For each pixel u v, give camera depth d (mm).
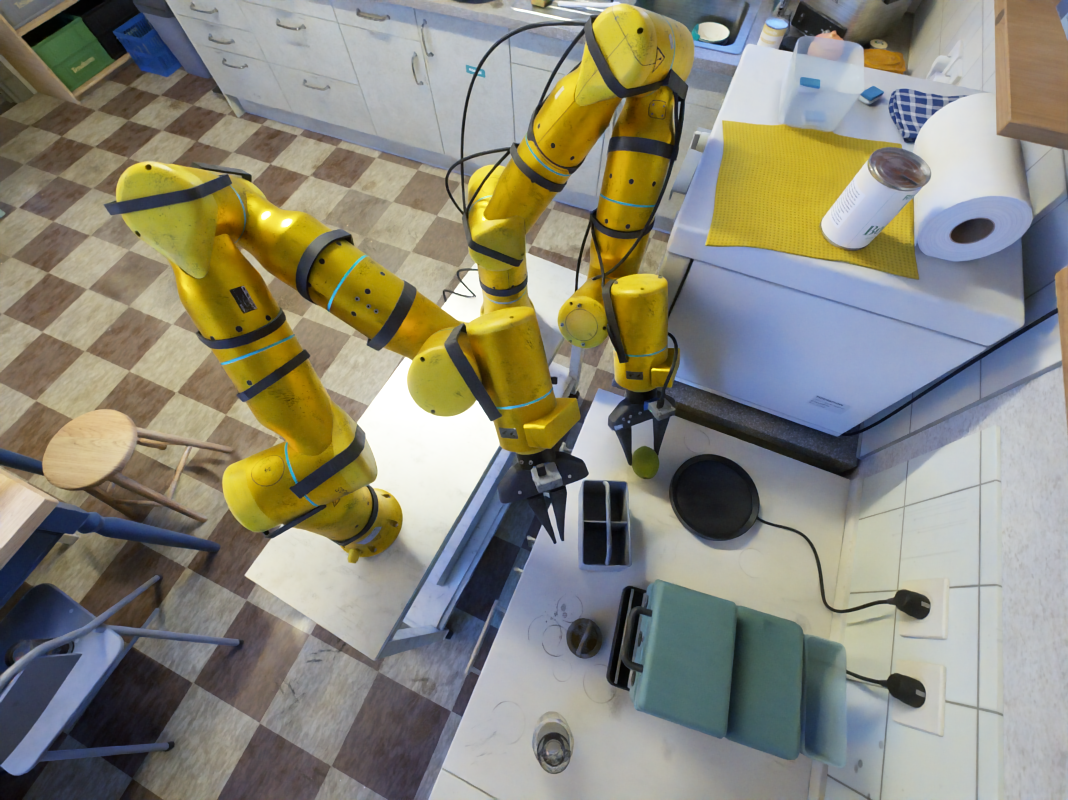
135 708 1563
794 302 720
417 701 1558
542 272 1352
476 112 2240
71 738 1529
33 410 2074
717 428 1075
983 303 613
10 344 2236
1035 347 640
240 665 1614
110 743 1521
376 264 655
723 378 968
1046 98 517
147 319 2286
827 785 714
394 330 650
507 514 1829
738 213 692
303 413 644
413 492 1070
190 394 2095
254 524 662
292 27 2205
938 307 627
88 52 3058
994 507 610
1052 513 539
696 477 948
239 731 1530
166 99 3093
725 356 903
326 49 2278
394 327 648
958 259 640
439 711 1544
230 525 1830
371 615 957
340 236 632
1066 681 462
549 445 593
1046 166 751
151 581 1649
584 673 812
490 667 819
